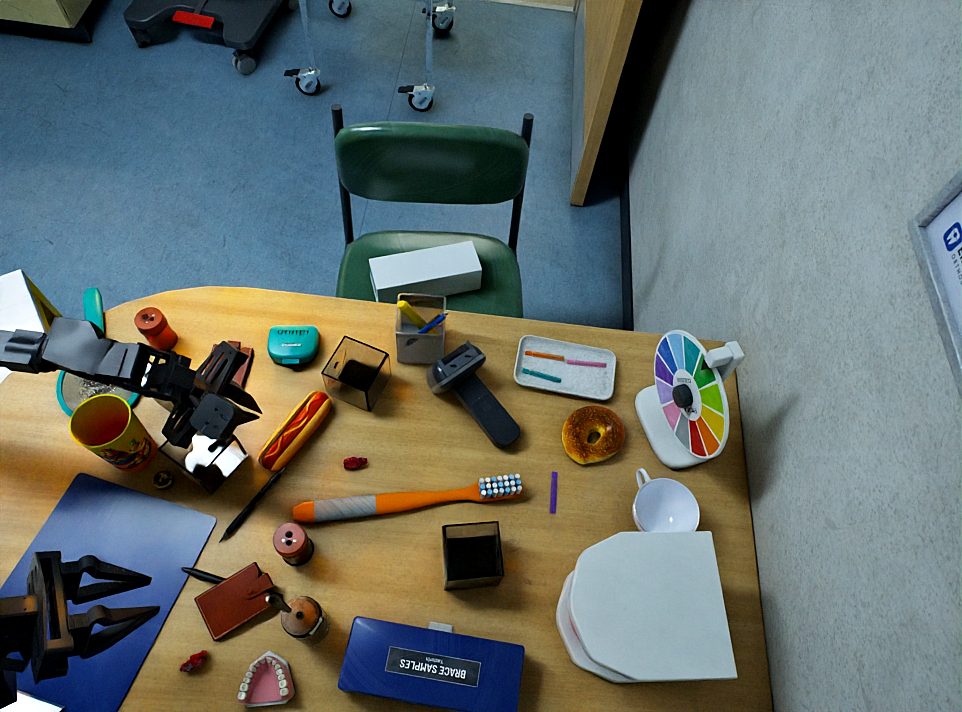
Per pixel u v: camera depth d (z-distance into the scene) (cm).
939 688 62.6
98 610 68.5
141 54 259.0
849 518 79.7
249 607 91.4
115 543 95.7
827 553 83.5
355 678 84.5
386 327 117.9
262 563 96.2
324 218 224.6
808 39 105.2
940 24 73.6
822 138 97.2
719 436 93.6
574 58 273.1
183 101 247.7
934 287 67.5
